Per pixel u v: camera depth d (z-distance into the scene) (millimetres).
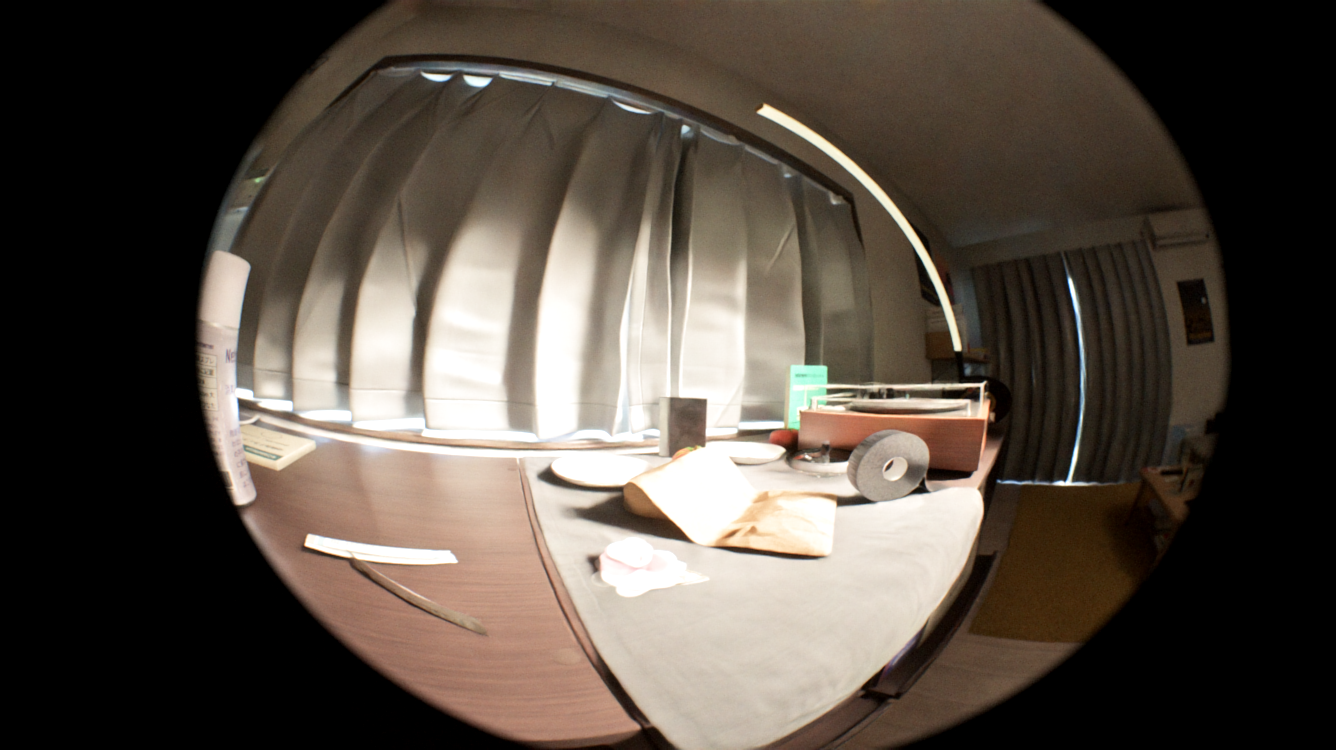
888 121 1023
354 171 235
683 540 193
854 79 797
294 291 180
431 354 335
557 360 449
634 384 524
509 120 432
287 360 170
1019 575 489
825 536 181
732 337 654
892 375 1106
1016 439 1588
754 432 663
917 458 254
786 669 55
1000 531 919
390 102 224
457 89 340
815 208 951
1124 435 754
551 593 103
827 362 856
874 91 842
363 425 256
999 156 984
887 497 248
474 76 345
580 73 482
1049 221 1379
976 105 700
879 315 1082
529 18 356
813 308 815
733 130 752
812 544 169
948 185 1428
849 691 56
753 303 754
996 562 671
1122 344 910
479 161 417
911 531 170
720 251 683
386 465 194
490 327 412
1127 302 865
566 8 391
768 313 748
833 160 1096
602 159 546
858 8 387
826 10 436
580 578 124
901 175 1458
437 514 149
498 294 428
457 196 398
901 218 701
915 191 1594
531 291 463
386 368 296
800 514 216
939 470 318
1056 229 1419
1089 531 455
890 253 1244
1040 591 319
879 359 1047
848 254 930
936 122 924
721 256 681
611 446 487
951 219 1834
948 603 278
